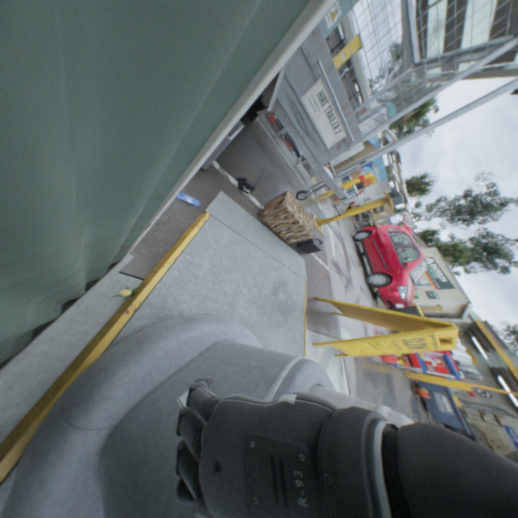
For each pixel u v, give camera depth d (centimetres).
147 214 22.4
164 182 16.3
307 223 137.5
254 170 152.4
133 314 47.1
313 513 7.2
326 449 7.6
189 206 80.2
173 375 34.0
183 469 11.5
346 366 155.6
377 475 6.2
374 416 8.7
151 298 51.4
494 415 633.5
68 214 5.7
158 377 32.5
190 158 14.2
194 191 86.2
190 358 38.0
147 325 48.2
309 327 128.1
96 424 25.1
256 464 8.8
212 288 69.4
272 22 7.2
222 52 5.0
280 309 100.9
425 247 837.1
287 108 102.6
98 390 27.8
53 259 8.2
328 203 435.2
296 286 127.3
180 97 5.8
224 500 8.7
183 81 5.3
